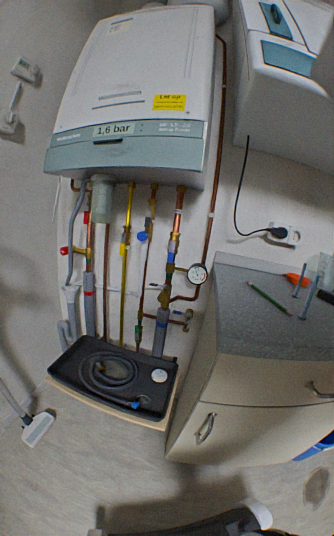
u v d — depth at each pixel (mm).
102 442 536
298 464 331
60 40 277
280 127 306
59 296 869
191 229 637
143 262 604
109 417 684
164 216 648
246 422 294
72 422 597
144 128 339
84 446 490
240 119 340
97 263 762
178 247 598
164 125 328
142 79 300
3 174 421
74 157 389
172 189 617
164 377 608
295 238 528
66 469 345
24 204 555
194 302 701
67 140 385
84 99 343
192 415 318
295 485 216
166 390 572
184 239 651
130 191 586
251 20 96
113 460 456
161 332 675
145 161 356
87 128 366
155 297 735
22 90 317
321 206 491
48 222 709
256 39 121
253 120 320
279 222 553
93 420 644
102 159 375
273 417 275
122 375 615
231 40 351
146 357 696
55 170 411
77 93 340
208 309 595
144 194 644
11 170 447
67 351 630
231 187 567
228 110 489
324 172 441
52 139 394
